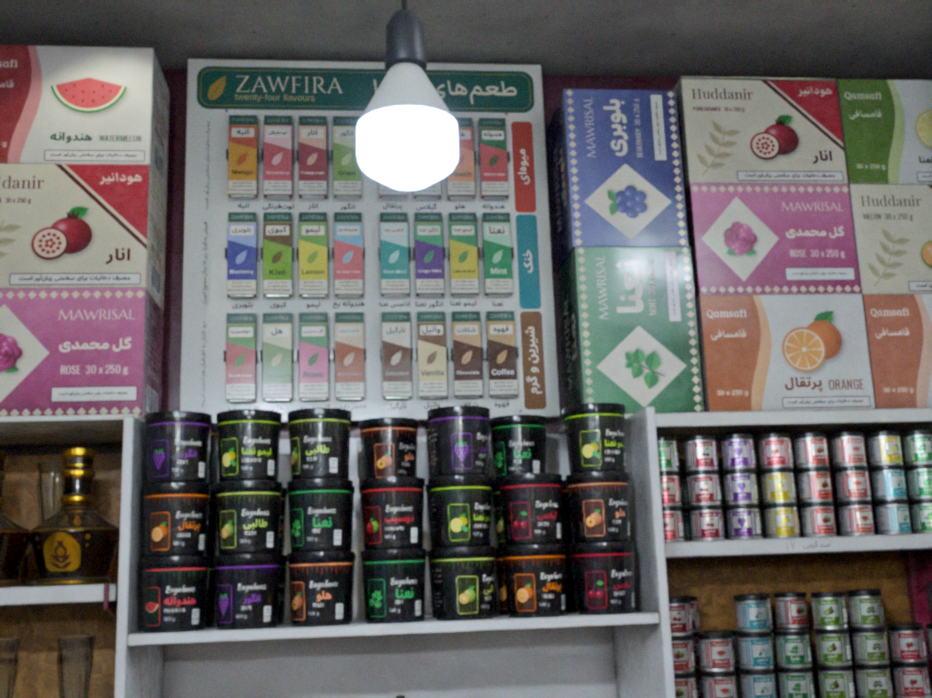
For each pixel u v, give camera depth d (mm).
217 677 2001
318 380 2046
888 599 2169
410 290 2132
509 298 2150
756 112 2173
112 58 1969
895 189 2170
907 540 1999
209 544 1875
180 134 2230
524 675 2060
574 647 2081
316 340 2063
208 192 2131
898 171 2179
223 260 2105
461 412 1825
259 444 1780
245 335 2050
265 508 1764
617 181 2107
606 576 1790
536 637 2078
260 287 2101
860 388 2066
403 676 2036
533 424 1960
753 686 1928
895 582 2178
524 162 2216
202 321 2074
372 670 2033
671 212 2105
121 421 1808
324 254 2101
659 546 1796
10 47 1953
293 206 2143
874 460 2059
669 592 2125
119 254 1891
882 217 2153
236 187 2111
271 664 2016
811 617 2144
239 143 2132
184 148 2224
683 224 2102
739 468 2006
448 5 2045
